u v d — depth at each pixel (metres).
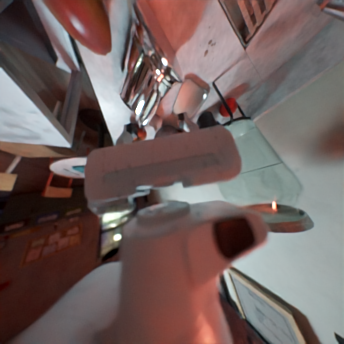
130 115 0.275
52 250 2.536
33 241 2.458
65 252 2.632
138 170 0.096
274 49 0.218
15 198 2.321
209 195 0.580
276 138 0.300
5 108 0.261
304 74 0.230
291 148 0.274
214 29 0.165
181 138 0.100
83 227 2.977
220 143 0.093
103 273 0.089
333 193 0.226
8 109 0.265
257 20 0.171
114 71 0.180
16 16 0.387
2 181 0.709
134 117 0.284
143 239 0.052
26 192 2.476
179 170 0.091
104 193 0.089
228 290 0.514
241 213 0.061
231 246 0.055
